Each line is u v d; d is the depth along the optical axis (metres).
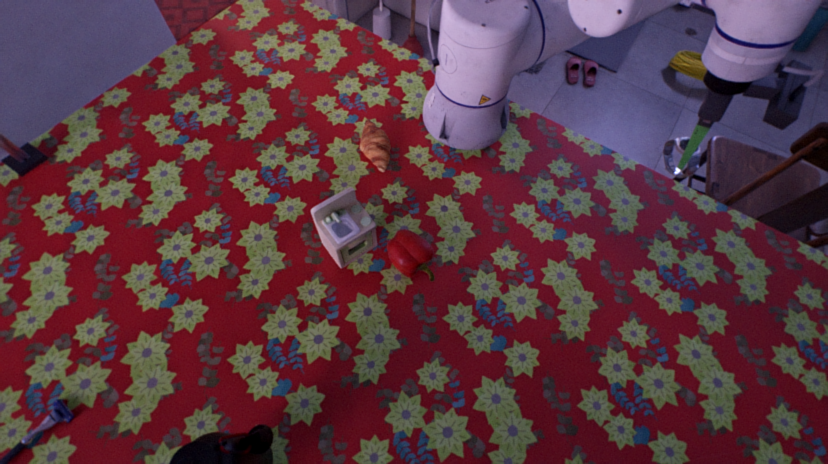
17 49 1.038
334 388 0.680
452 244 0.814
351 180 0.874
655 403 0.691
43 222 0.797
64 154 0.872
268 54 1.041
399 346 0.717
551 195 0.879
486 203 0.862
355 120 0.952
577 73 2.243
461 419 0.667
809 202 1.105
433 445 0.648
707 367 0.723
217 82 0.988
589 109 2.148
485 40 0.701
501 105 0.872
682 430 0.674
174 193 0.840
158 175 0.858
